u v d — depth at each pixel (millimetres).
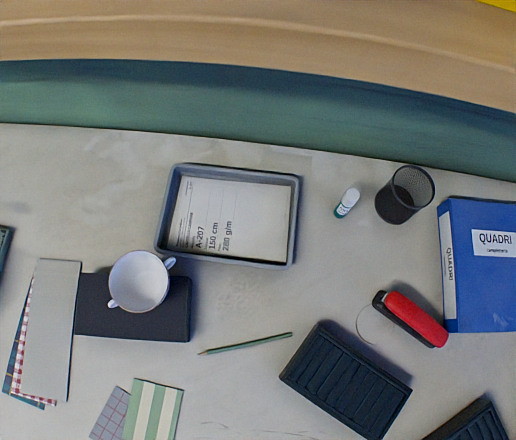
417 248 622
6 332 565
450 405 526
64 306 580
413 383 542
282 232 625
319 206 649
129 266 543
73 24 119
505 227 582
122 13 116
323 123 607
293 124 624
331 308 587
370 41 113
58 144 697
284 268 581
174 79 541
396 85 132
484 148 585
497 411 517
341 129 616
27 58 139
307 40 118
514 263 559
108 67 523
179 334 534
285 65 132
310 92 531
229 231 625
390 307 533
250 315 584
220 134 692
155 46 129
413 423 518
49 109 661
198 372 552
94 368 550
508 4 118
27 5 121
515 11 120
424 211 646
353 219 641
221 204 642
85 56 137
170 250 617
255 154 685
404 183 666
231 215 635
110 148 692
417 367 551
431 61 116
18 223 637
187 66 507
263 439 515
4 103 648
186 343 568
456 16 117
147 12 116
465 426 477
